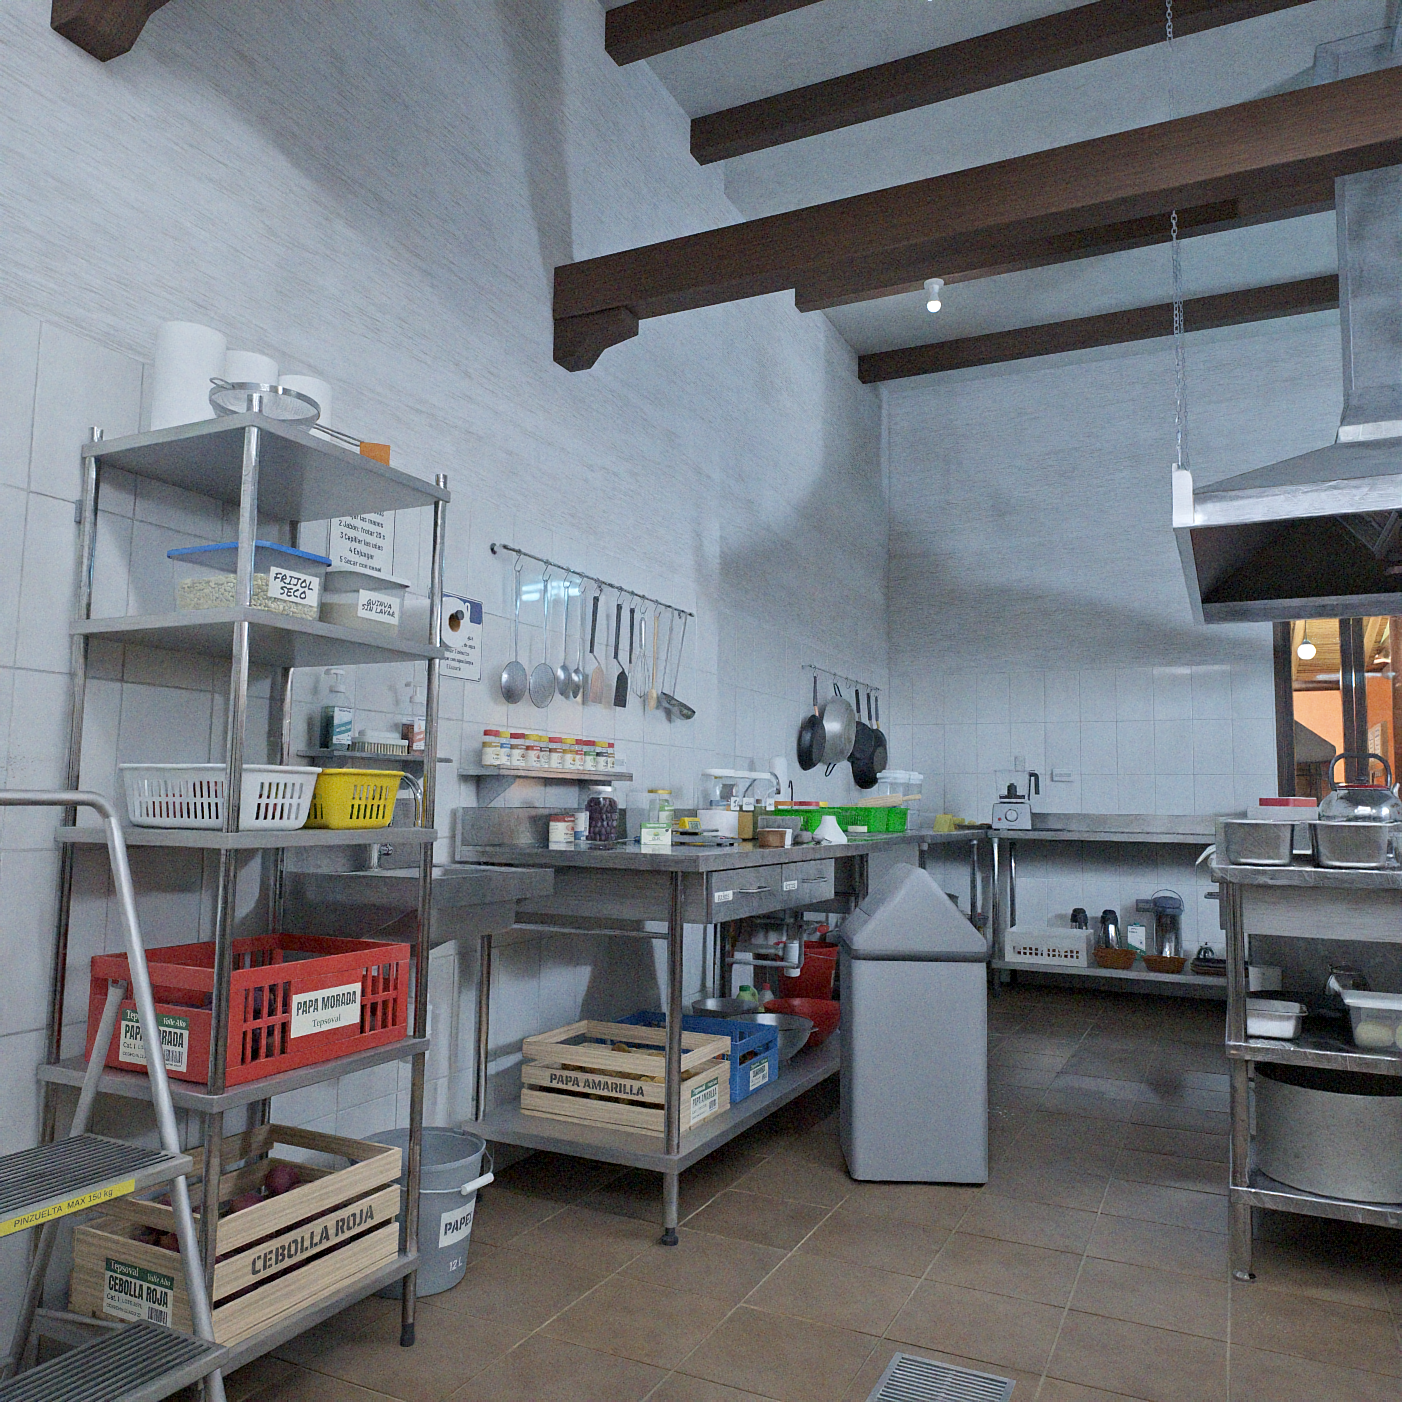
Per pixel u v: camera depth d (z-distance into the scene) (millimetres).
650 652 3876
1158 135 2625
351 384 2586
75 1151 1612
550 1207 2749
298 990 1850
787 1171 3049
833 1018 3690
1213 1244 2585
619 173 3774
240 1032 1740
